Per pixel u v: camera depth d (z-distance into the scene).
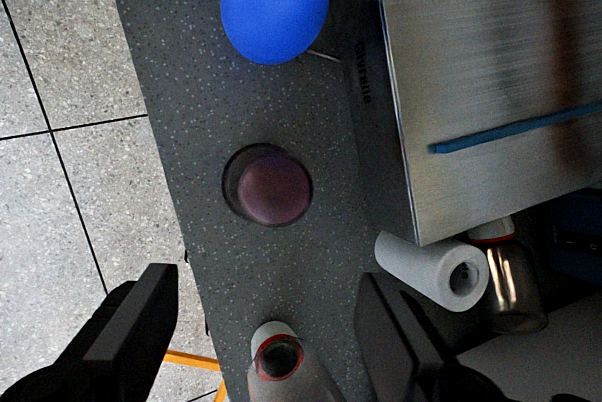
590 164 0.234
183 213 0.221
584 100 0.224
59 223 0.975
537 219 0.325
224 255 0.233
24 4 0.887
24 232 0.952
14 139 0.917
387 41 0.175
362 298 0.099
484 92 0.197
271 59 0.181
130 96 0.990
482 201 0.207
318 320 0.263
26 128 0.922
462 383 0.058
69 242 0.989
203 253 0.229
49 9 0.904
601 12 0.218
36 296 0.981
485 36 0.192
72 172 0.969
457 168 0.198
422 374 0.067
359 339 0.099
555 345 0.275
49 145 0.943
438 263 0.201
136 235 1.044
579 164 0.230
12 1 0.879
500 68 0.199
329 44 0.237
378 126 0.206
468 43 0.189
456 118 0.193
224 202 0.229
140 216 1.041
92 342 0.067
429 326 0.083
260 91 0.227
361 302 0.100
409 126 0.184
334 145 0.248
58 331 1.011
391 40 0.174
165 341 0.087
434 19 0.180
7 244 0.943
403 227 0.210
